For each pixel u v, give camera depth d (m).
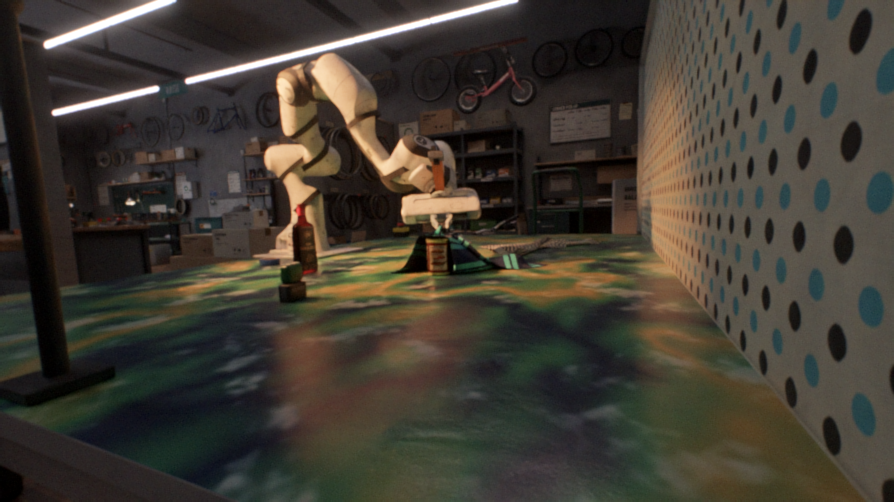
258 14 5.945
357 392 0.319
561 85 5.434
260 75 7.574
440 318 0.524
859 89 0.196
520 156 5.715
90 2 4.926
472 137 5.985
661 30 1.066
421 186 1.026
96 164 9.796
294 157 1.334
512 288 0.699
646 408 0.278
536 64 5.535
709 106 0.504
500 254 1.209
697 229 0.568
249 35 6.618
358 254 1.365
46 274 0.342
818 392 0.232
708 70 0.513
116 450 0.253
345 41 5.617
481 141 5.571
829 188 0.221
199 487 0.217
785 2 0.283
